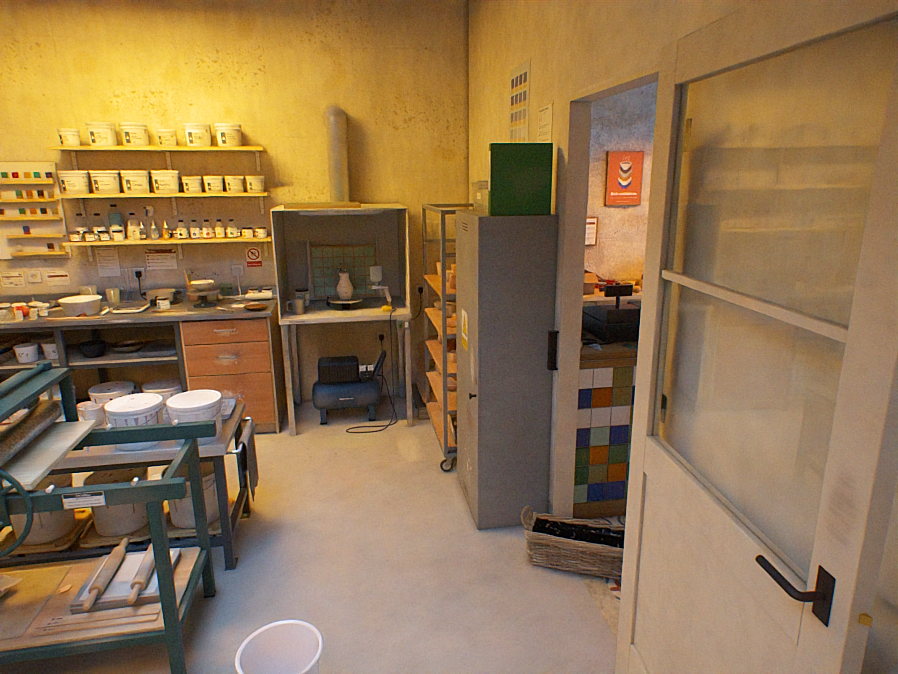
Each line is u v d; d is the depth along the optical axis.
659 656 1.843
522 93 3.229
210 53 4.220
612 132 4.840
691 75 1.506
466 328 3.140
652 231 1.755
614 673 2.228
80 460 2.578
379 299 4.743
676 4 1.745
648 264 1.789
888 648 1.157
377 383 4.553
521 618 2.507
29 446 2.177
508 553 2.937
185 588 2.342
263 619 2.518
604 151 4.868
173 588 2.099
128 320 3.950
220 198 4.465
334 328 4.853
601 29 2.243
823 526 1.096
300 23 4.271
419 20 4.393
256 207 4.523
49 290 4.426
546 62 2.846
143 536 2.937
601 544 2.706
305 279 4.702
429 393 4.538
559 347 2.863
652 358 1.789
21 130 4.144
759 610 1.321
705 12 1.612
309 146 4.479
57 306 4.338
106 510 2.895
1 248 4.289
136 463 2.640
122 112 4.220
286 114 4.400
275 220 4.091
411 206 4.716
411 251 4.805
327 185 4.570
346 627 2.467
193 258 4.539
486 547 2.986
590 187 4.923
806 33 1.097
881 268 0.947
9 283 4.367
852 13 0.991
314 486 3.593
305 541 3.051
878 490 0.984
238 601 2.626
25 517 2.837
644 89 4.799
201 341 4.074
